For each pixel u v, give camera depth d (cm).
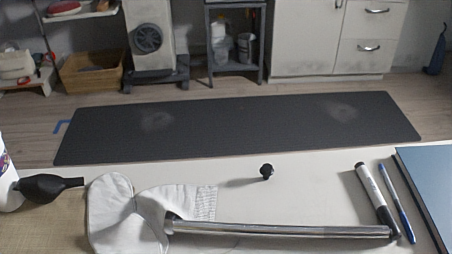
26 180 40.6
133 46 208.2
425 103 215.3
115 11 186.5
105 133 191.6
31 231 40.3
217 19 228.6
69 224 41.5
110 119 201.8
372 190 44.4
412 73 247.2
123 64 232.8
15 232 40.0
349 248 39.2
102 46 253.9
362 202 44.7
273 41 203.8
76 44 249.7
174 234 41.2
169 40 208.1
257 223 42.5
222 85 231.2
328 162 50.9
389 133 190.1
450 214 40.0
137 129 194.1
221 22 227.3
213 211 43.7
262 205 44.8
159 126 196.3
